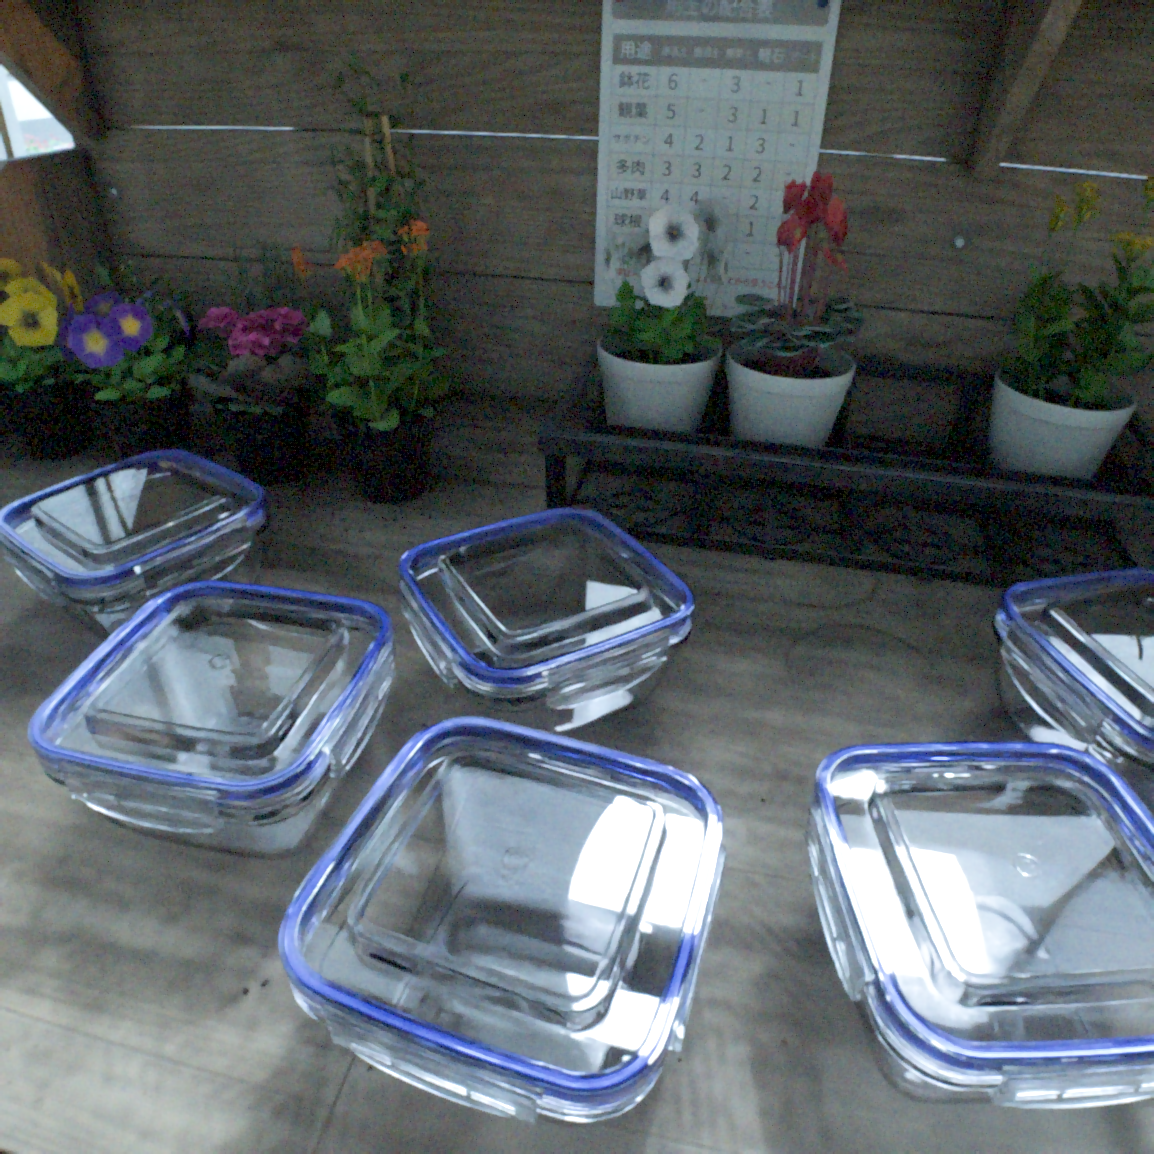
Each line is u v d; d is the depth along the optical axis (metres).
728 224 0.796
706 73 0.729
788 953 0.380
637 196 0.800
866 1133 0.314
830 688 0.539
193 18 0.792
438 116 0.799
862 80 0.709
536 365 0.923
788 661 0.562
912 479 0.597
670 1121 0.317
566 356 0.910
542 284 0.871
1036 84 0.597
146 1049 0.334
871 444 0.842
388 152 0.742
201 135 0.856
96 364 0.685
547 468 0.669
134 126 0.866
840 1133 0.314
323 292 0.928
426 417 0.750
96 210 0.917
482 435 0.865
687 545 0.684
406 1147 0.307
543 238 0.844
